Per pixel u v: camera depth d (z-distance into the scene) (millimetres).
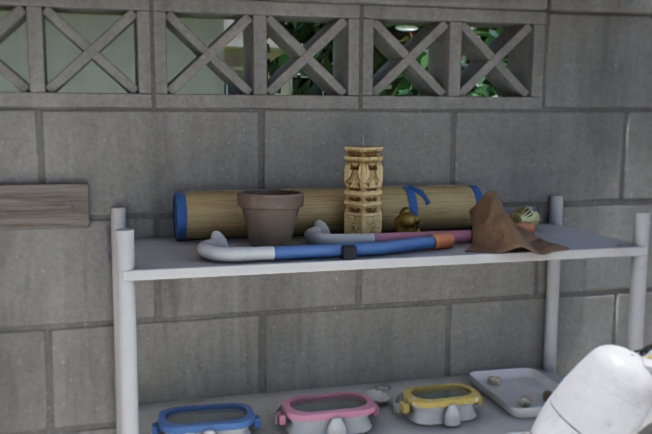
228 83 1633
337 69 1695
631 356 1053
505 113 1725
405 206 1600
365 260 1348
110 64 1517
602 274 1840
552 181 1776
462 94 1708
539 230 1674
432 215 1617
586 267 1827
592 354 1072
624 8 1749
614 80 1782
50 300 1529
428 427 1485
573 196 1794
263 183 1612
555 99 1751
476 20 1684
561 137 1767
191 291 1597
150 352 1592
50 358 1548
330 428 1416
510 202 1756
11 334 1520
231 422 1377
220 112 1567
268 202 1374
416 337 1739
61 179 1506
